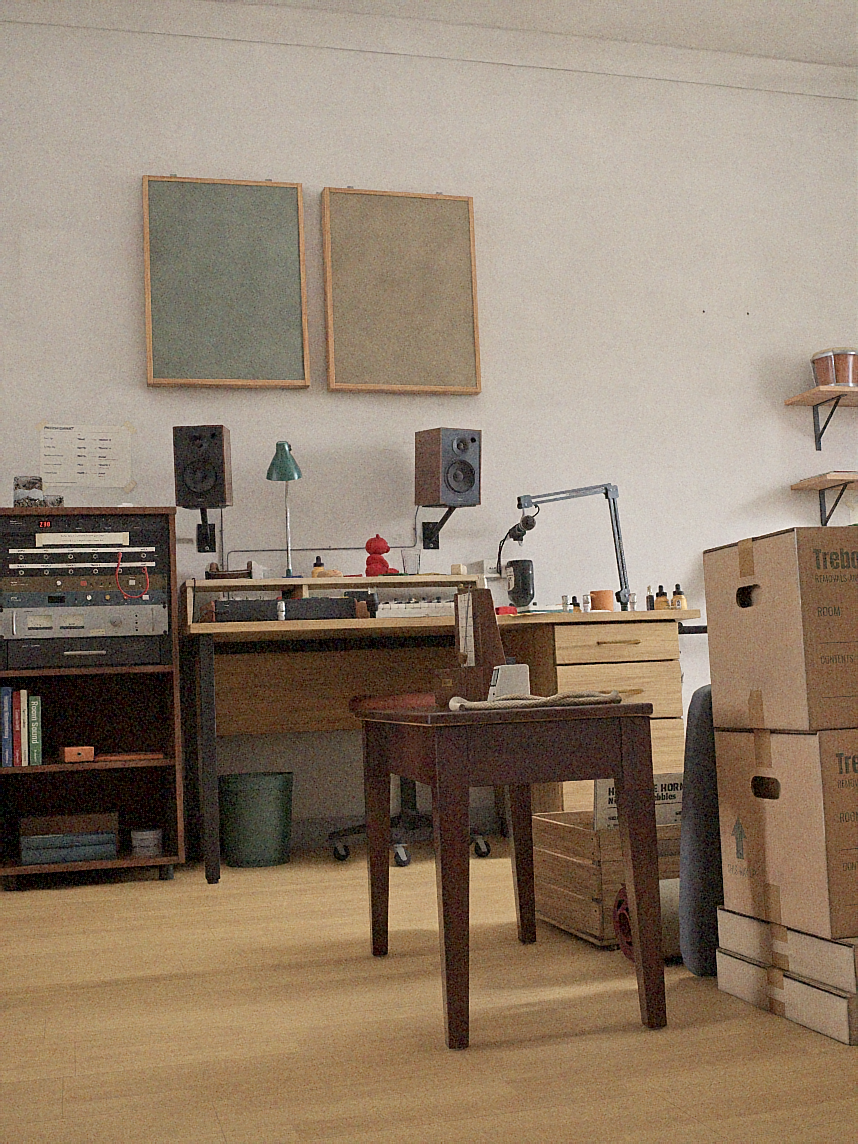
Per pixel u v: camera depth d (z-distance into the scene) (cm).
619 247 497.4
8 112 440.0
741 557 204.3
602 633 401.0
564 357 486.3
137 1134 154.6
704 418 499.5
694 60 509.6
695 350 501.6
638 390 493.2
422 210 470.2
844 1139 142.1
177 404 445.4
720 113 516.0
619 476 487.3
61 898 347.9
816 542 188.8
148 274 440.6
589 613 398.6
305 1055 186.6
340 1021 205.4
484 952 254.5
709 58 509.9
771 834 197.5
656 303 499.2
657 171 505.4
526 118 492.6
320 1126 155.2
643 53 503.0
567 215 492.9
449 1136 149.8
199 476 419.9
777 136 522.2
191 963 255.5
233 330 446.5
